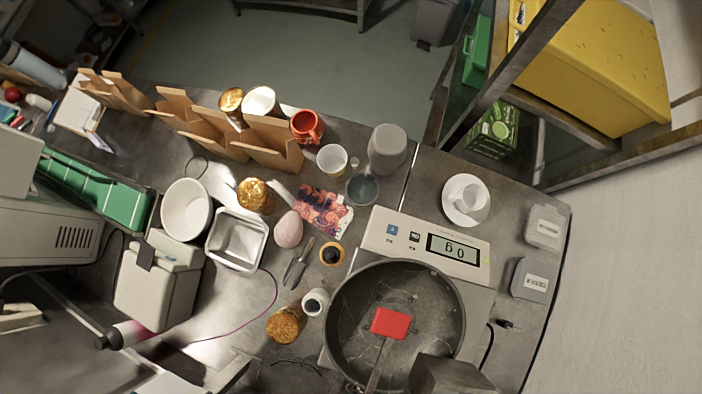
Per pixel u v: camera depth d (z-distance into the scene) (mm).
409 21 1598
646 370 265
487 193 556
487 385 202
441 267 470
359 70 1539
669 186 314
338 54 1557
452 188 565
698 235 247
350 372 366
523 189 574
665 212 315
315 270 554
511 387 512
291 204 572
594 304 433
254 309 544
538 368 523
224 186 579
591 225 514
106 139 604
